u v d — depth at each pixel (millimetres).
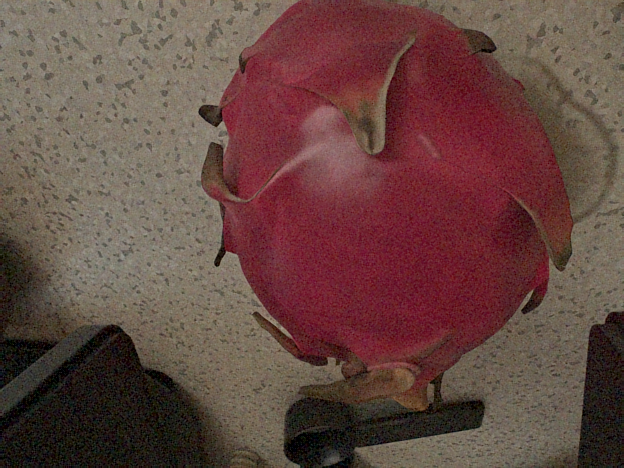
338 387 101
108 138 173
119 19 146
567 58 137
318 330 99
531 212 80
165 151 174
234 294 215
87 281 223
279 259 94
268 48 93
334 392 105
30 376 54
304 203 86
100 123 170
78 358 59
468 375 230
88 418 57
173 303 224
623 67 137
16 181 191
